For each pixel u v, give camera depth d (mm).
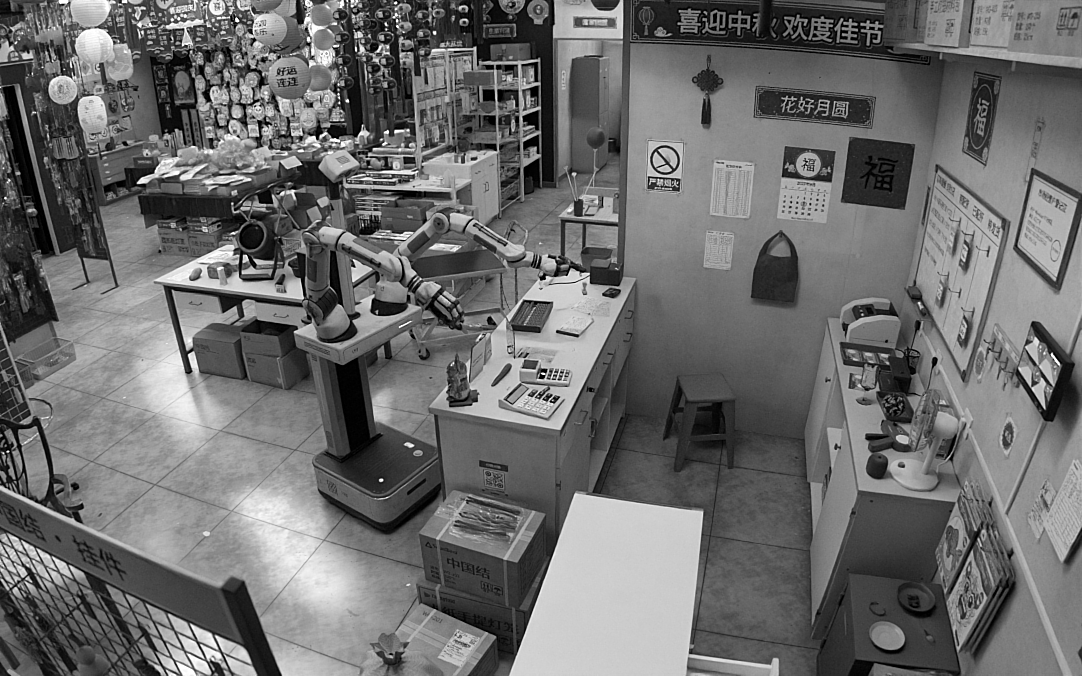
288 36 5727
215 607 811
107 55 4737
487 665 2336
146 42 6386
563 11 8375
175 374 4628
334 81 8334
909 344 3038
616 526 2118
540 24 8545
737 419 3866
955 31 1687
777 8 2856
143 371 4672
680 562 1957
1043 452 1513
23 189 6887
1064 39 1057
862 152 3009
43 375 4552
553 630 1738
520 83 8121
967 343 2192
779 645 2465
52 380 4541
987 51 1444
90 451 3719
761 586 2769
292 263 4207
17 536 996
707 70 3071
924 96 2793
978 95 2238
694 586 1864
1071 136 1495
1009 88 1932
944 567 1934
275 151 9022
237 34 8305
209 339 4474
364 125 10033
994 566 1568
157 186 6873
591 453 3571
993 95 2078
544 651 1674
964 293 2278
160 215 7346
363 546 3068
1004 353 1838
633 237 3600
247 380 4543
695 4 2973
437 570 2439
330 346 2722
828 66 2895
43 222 7303
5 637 2400
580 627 1745
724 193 3332
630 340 3767
